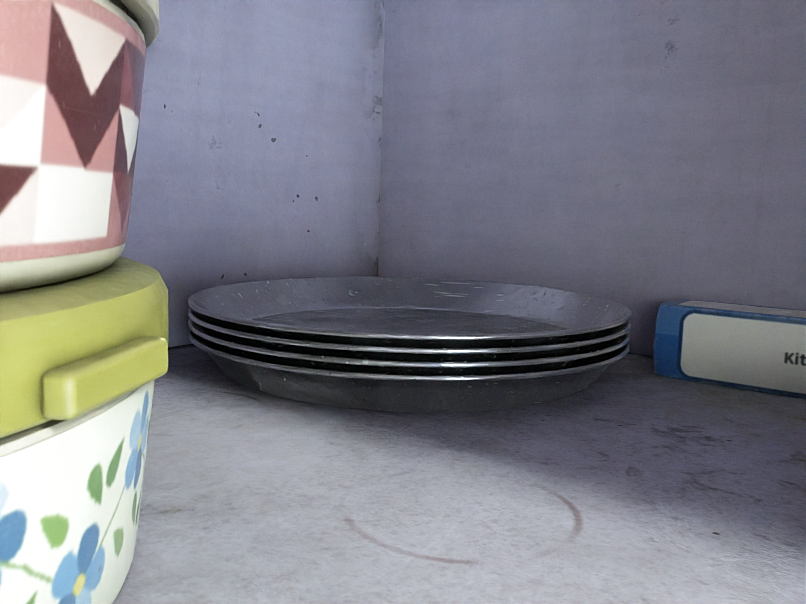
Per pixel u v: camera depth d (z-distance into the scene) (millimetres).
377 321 544
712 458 328
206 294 500
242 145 568
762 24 491
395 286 618
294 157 610
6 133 137
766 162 496
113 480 175
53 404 137
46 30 142
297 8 596
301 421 365
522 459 320
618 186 558
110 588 184
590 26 561
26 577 146
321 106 627
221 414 373
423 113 659
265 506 263
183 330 543
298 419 368
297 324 521
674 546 241
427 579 216
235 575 215
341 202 657
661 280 544
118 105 175
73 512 158
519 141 604
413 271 680
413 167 670
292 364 382
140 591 205
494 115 616
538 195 598
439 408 380
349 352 368
